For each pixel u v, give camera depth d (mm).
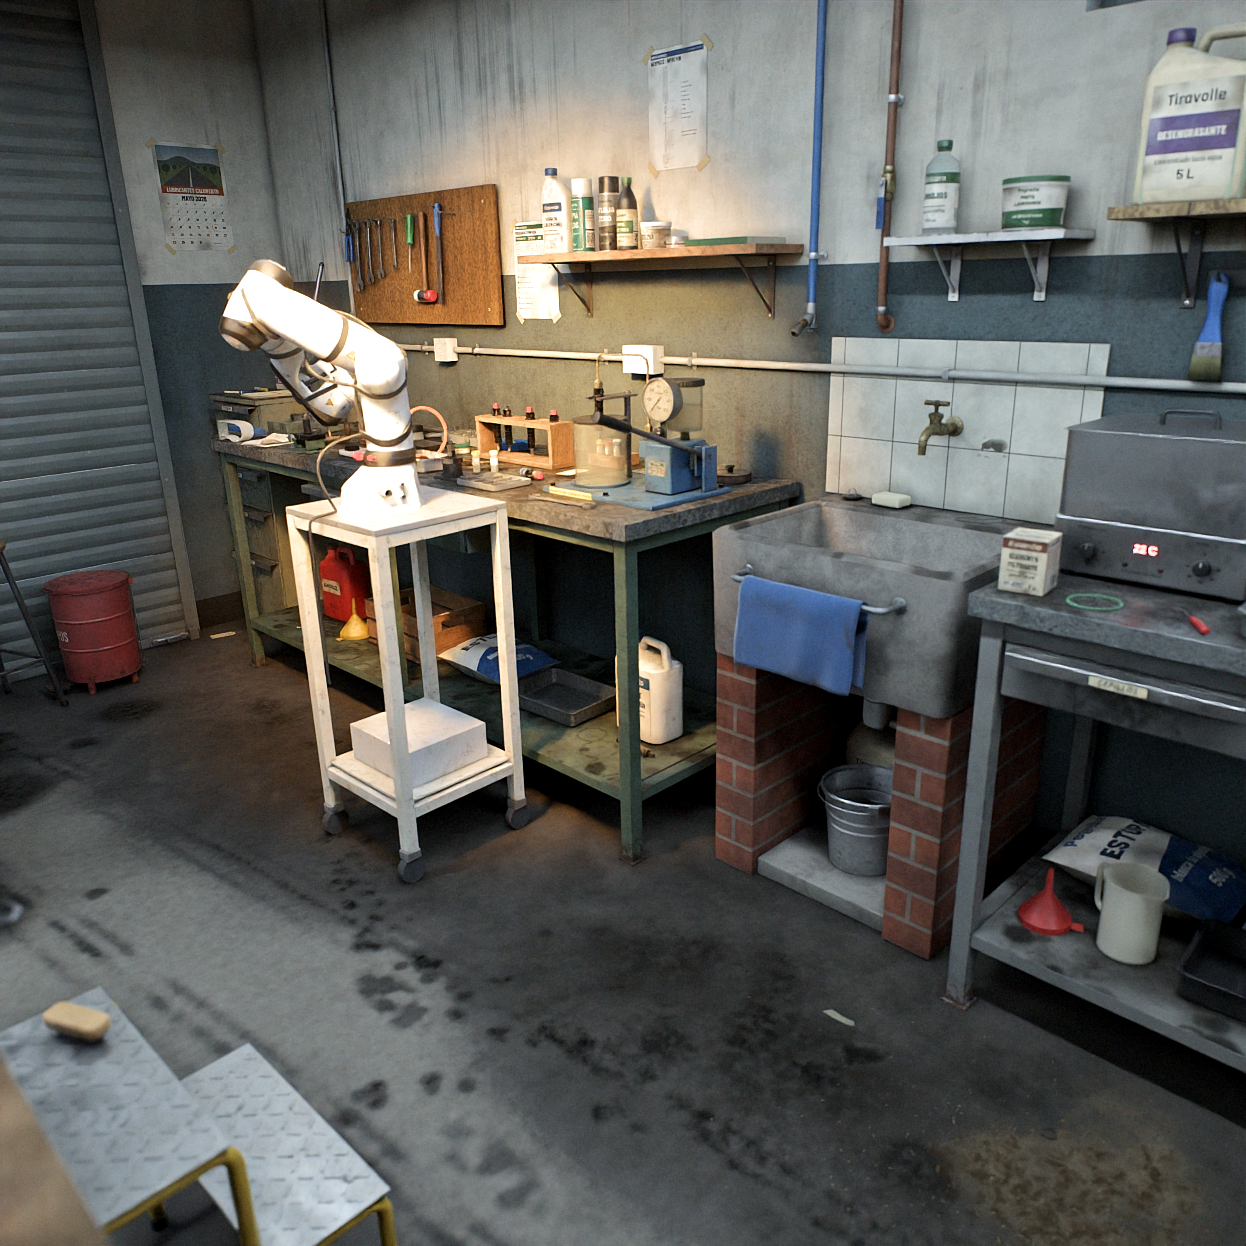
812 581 2127
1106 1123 1766
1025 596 1767
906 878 2179
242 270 4260
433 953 2257
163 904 2460
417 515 2356
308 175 4065
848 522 2503
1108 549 1808
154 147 3920
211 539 4413
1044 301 2158
